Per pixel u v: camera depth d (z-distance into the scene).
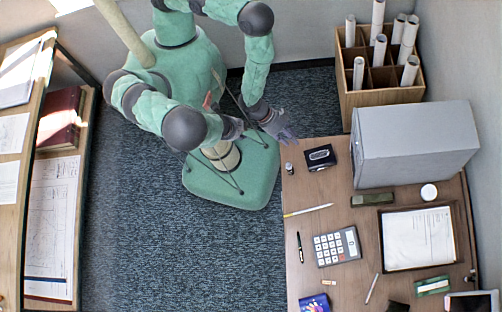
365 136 1.198
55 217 2.194
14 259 1.514
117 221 2.463
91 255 2.416
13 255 1.522
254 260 2.227
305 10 2.032
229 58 2.455
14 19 1.870
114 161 2.616
